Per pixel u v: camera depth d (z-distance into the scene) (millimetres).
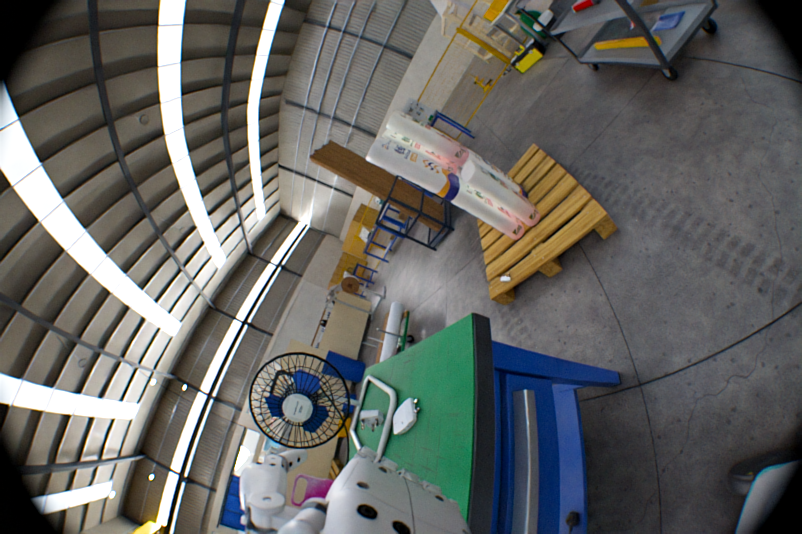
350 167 2312
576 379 372
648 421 327
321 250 20245
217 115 7226
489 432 202
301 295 8116
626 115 686
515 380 294
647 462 256
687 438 192
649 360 418
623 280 617
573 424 459
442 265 2457
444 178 1015
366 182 2293
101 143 2335
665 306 426
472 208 1075
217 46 4432
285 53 8524
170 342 8254
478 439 192
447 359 314
